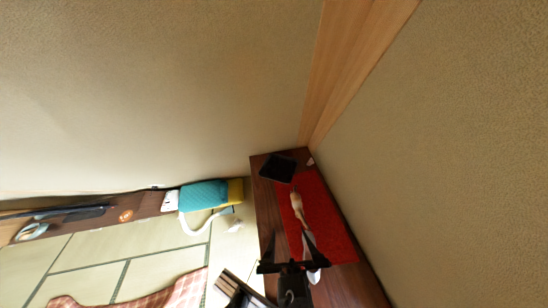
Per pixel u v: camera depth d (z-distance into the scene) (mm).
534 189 110
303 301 158
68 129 321
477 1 110
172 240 1235
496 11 103
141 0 149
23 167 456
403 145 211
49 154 409
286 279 176
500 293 150
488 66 114
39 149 376
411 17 155
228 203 1294
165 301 942
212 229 1270
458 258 181
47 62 188
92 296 1027
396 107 204
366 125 277
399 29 166
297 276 178
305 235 282
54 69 197
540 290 122
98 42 177
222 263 1098
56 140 352
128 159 547
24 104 241
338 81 319
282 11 181
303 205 585
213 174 1156
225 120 404
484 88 119
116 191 1088
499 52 107
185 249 1181
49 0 138
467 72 126
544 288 120
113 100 266
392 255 321
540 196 108
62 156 433
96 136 366
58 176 585
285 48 229
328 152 526
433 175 181
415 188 212
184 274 1071
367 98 254
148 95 270
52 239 1319
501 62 108
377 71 217
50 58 184
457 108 140
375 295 401
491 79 115
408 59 170
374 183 307
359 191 383
